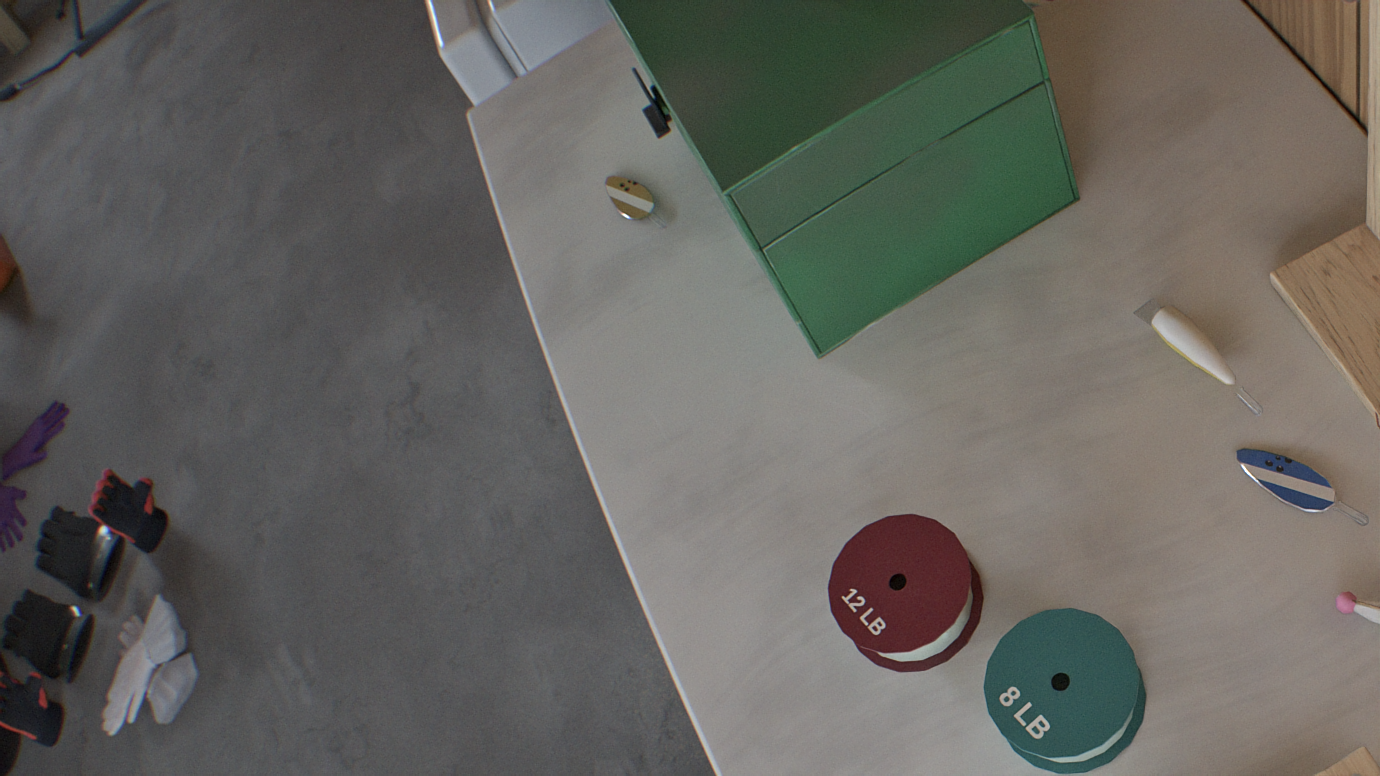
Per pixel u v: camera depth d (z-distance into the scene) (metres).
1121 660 0.786
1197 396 0.877
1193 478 0.858
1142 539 0.847
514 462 1.939
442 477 1.945
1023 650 0.792
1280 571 0.833
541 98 1.031
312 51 2.369
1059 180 0.905
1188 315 0.898
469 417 1.977
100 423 2.088
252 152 2.282
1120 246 0.920
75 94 2.507
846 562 0.819
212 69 2.417
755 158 0.744
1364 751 0.774
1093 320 0.902
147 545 1.946
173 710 1.854
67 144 2.434
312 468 1.981
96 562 1.930
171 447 2.039
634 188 0.977
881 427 0.888
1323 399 0.870
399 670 1.839
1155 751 0.802
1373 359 0.861
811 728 0.822
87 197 2.340
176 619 1.886
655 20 0.797
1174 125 0.953
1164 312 0.876
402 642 1.854
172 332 2.138
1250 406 0.869
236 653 1.877
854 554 0.821
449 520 1.917
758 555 0.864
